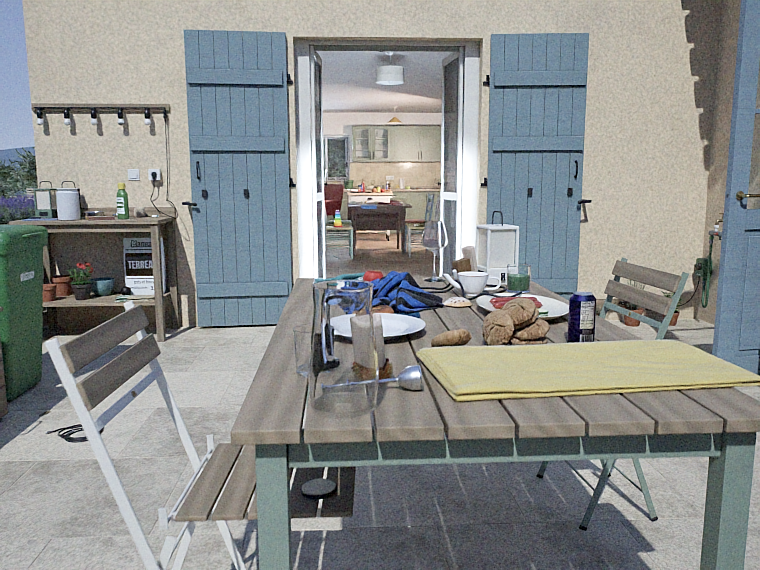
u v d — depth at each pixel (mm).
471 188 5177
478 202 5126
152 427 3032
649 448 1109
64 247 4969
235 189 4892
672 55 4990
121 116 4767
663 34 4961
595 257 5210
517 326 1504
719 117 4996
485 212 5103
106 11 4719
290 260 5034
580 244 5186
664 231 5207
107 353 4337
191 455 1636
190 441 1630
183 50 4790
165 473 2556
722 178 4967
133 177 4900
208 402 3370
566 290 5114
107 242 4981
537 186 5015
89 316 5063
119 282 5034
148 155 4895
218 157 4840
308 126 5032
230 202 4902
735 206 3416
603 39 4943
